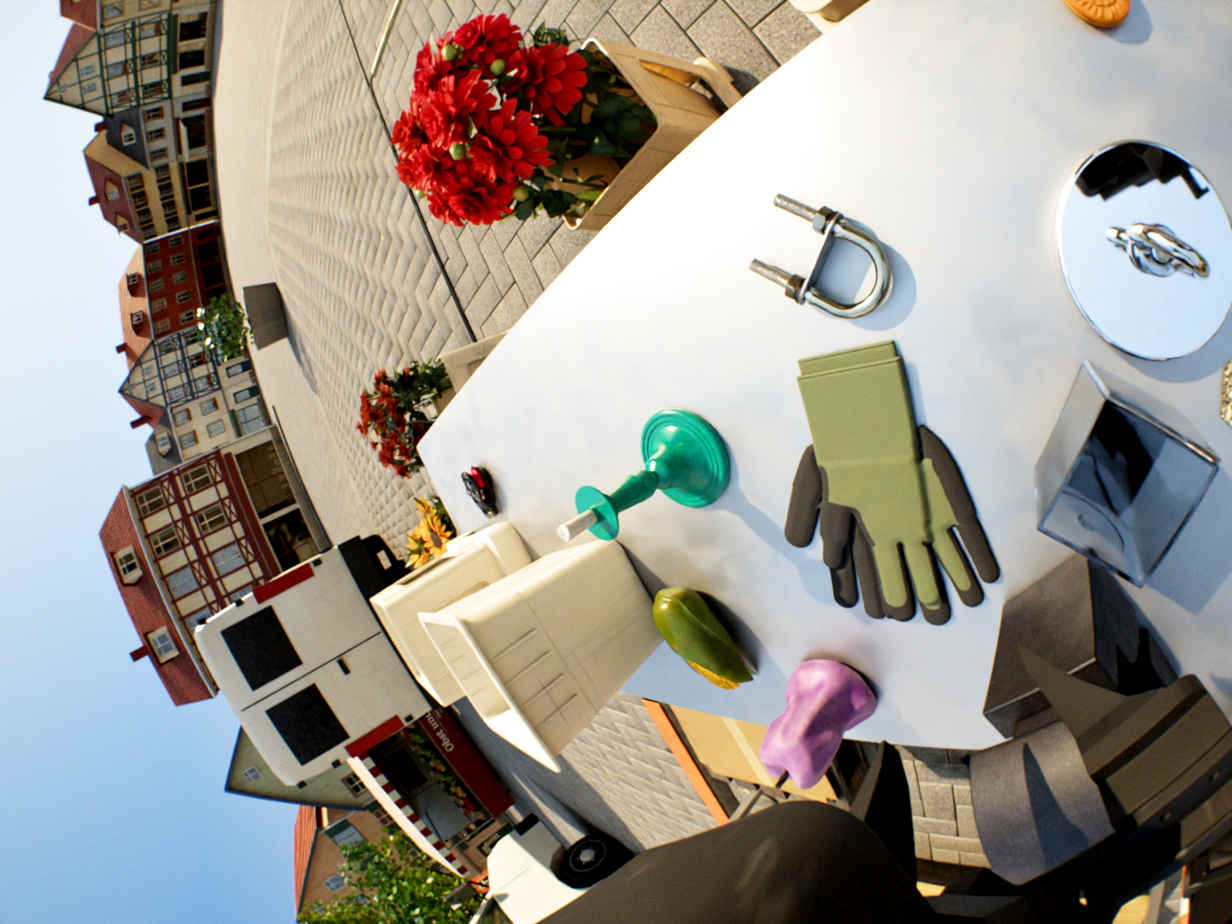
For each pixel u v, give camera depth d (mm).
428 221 1629
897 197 226
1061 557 219
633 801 2701
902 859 96
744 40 628
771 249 300
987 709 188
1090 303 156
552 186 687
